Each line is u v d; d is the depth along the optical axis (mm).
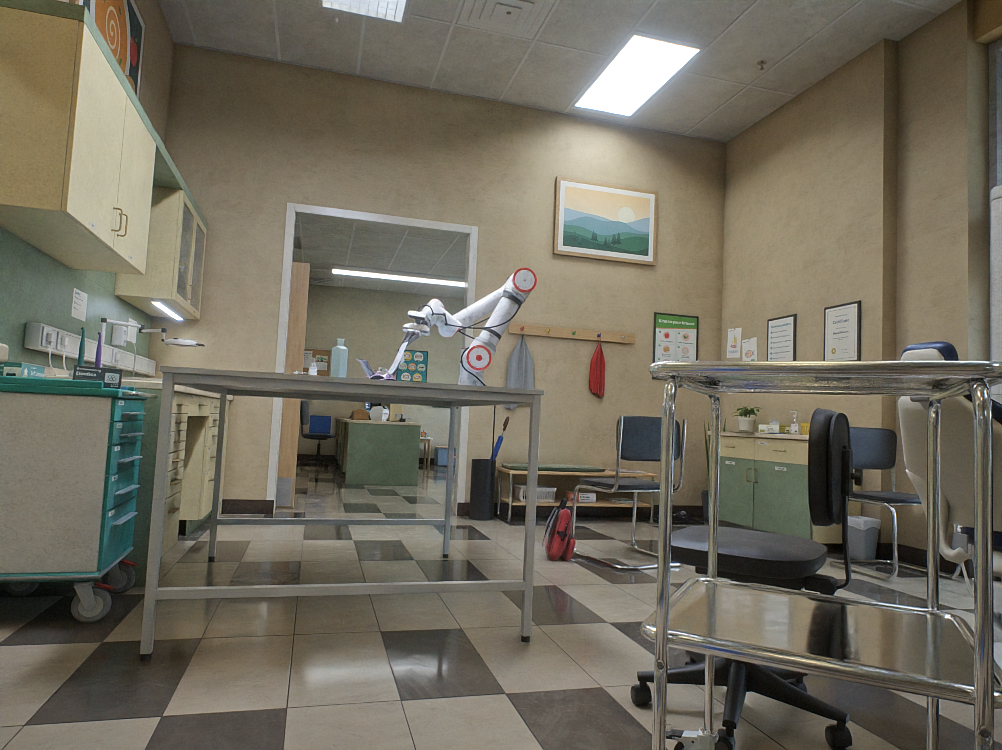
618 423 3787
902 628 1188
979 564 882
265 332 5168
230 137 5176
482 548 4124
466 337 5595
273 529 4447
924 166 4383
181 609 2587
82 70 2394
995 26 4022
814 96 5261
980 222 4090
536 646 2350
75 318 3418
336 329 11290
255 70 5255
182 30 4937
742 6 4356
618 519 5726
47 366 3105
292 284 5560
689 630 1116
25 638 2191
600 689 1991
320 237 8285
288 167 5283
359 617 2591
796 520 4546
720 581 1475
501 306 3063
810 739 1727
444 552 3789
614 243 5989
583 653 2300
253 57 5256
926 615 1285
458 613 2708
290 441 5485
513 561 3779
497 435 5628
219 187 5135
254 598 2786
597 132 6037
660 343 6076
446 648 2285
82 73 2396
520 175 5812
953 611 3116
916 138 4457
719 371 1072
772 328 5546
